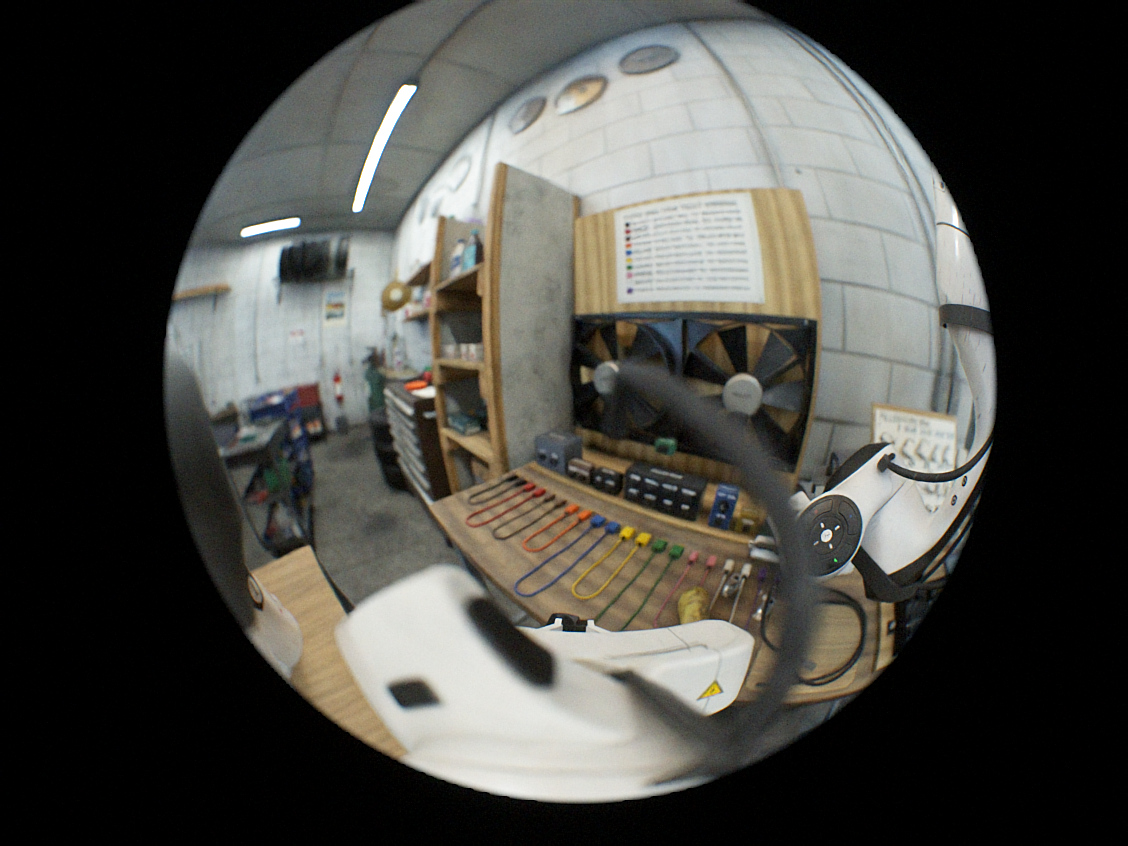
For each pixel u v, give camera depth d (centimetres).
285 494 71.4
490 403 77.7
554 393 97.1
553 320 92.2
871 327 38.0
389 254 331.3
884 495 8.9
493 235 67.5
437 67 51.3
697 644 8.2
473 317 121.8
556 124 92.0
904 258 21.4
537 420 91.8
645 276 70.1
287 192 82.4
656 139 66.5
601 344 83.9
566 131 89.6
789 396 45.2
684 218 58.8
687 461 70.7
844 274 41.1
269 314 169.7
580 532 50.6
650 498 55.8
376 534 126.3
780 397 46.5
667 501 53.1
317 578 18.2
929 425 17.4
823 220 40.6
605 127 77.1
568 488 68.4
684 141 60.3
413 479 148.2
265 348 172.6
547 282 87.4
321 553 84.3
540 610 30.3
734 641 6.5
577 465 68.8
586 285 83.8
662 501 53.9
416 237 234.5
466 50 43.3
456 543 45.3
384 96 56.0
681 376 59.8
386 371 261.4
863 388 42.4
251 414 80.4
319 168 90.9
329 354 278.1
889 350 34.0
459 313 115.3
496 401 77.5
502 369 78.0
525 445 88.5
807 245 39.5
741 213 48.4
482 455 87.5
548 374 93.6
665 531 49.1
